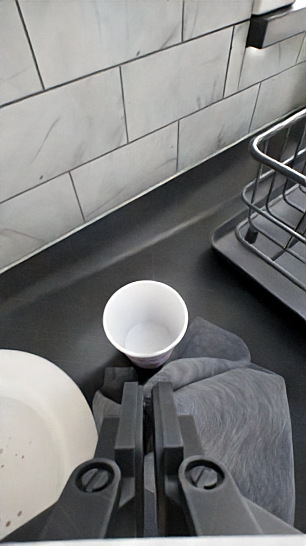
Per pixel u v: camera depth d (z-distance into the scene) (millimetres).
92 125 291
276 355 265
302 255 324
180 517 67
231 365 219
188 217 372
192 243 346
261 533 54
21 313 301
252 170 422
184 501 64
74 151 296
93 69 257
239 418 158
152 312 271
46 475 214
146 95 308
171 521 69
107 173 341
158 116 335
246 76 384
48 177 297
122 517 67
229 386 169
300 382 250
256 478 178
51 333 286
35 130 259
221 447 149
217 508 59
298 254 325
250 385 184
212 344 259
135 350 266
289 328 279
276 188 373
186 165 424
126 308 256
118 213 381
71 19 224
